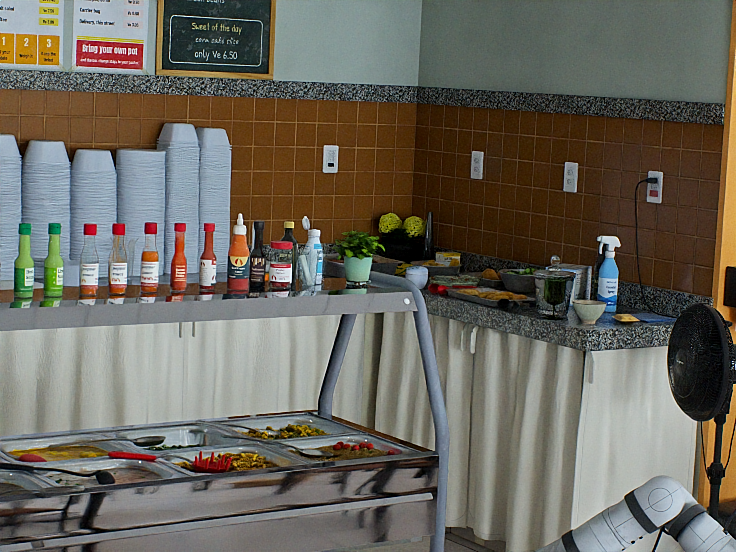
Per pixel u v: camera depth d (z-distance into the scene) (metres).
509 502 6.291
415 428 6.794
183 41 7.000
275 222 7.356
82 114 6.794
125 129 6.907
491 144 7.255
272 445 4.438
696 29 6.253
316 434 4.646
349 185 7.545
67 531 3.858
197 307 4.146
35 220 6.551
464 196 7.420
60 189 6.573
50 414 6.256
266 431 4.718
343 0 7.417
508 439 6.410
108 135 6.868
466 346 6.551
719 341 5.676
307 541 4.227
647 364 6.106
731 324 5.650
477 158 7.323
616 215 6.625
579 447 5.997
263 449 4.393
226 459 4.302
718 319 5.565
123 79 6.859
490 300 6.364
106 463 4.196
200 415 6.615
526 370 6.256
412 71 7.666
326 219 7.500
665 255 6.409
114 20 6.826
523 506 6.243
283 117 7.314
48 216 6.552
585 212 6.773
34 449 4.374
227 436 4.463
